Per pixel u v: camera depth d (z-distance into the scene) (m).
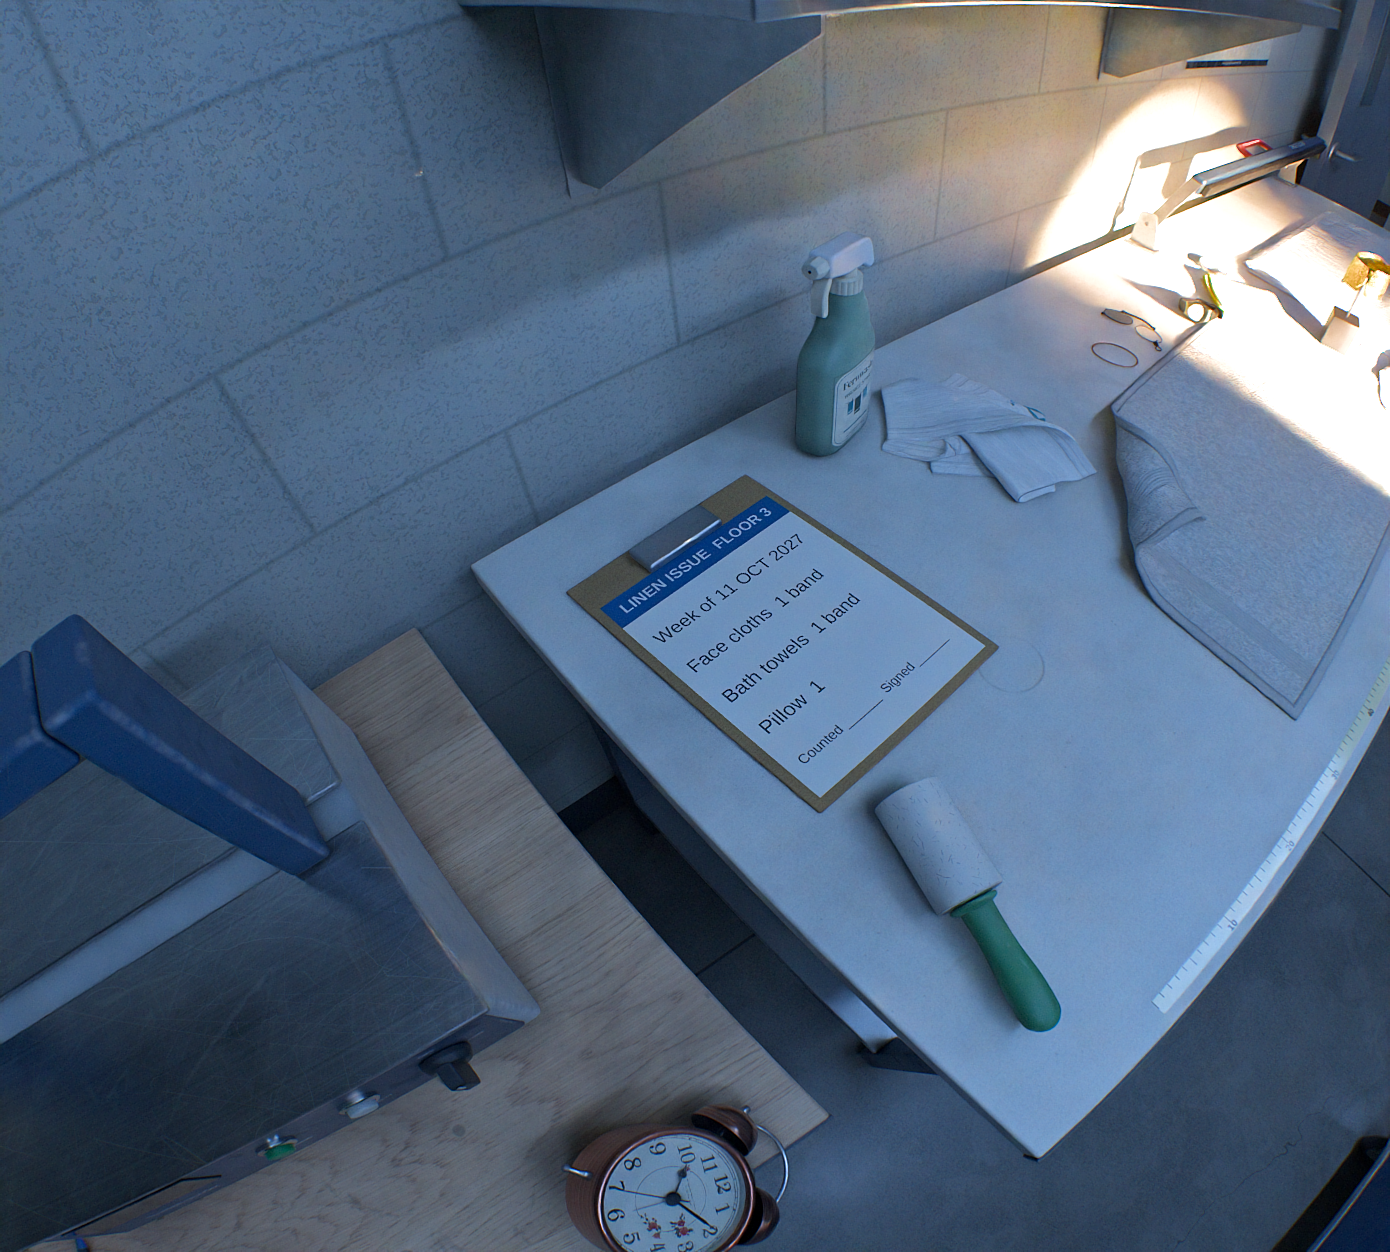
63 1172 0.308
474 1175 0.459
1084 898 0.527
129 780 0.307
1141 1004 0.468
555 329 0.673
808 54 0.590
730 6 0.252
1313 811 0.537
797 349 0.902
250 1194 0.435
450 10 0.398
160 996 0.397
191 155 0.370
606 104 0.471
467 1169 0.462
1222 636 0.651
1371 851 1.269
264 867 0.463
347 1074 0.372
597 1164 0.400
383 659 0.758
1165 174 1.152
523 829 0.642
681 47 0.377
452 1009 0.399
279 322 0.501
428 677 0.741
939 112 0.738
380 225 0.498
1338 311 0.907
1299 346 0.945
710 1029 0.530
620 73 0.435
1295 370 0.899
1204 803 0.559
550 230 0.592
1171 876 0.526
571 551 0.772
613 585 0.738
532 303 0.637
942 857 0.513
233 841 0.387
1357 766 0.556
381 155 0.456
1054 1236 0.928
